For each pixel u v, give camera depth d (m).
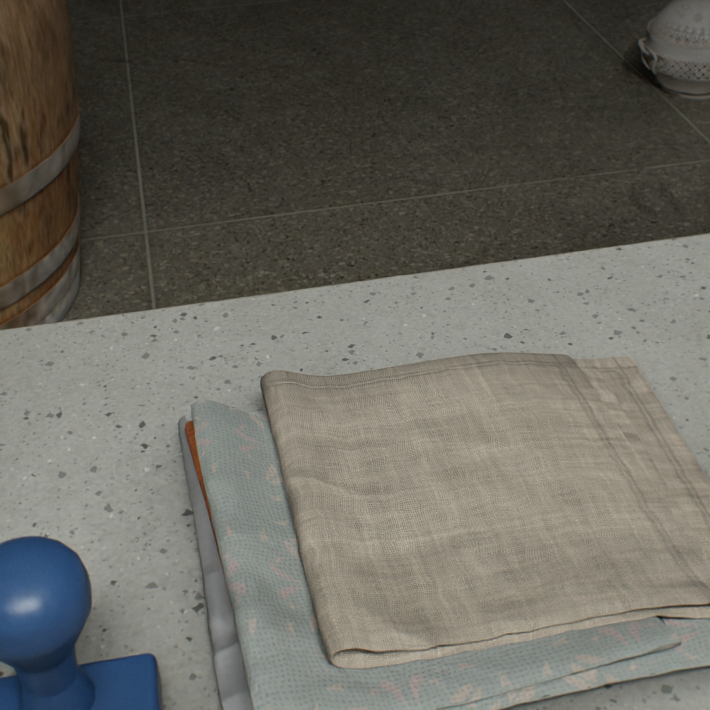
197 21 2.881
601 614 0.349
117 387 0.478
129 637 0.371
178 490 0.427
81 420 0.462
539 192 2.112
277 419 0.422
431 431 0.423
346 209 2.085
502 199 2.095
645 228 1.996
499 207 2.072
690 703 0.344
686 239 0.558
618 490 0.400
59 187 1.681
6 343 0.507
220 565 0.384
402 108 2.425
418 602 0.356
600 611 0.350
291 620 0.349
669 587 0.360
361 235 2.009
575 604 0.353
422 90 2.496
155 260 1.964
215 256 1.968
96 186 2.188
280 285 1.888
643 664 0.345
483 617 0.350
